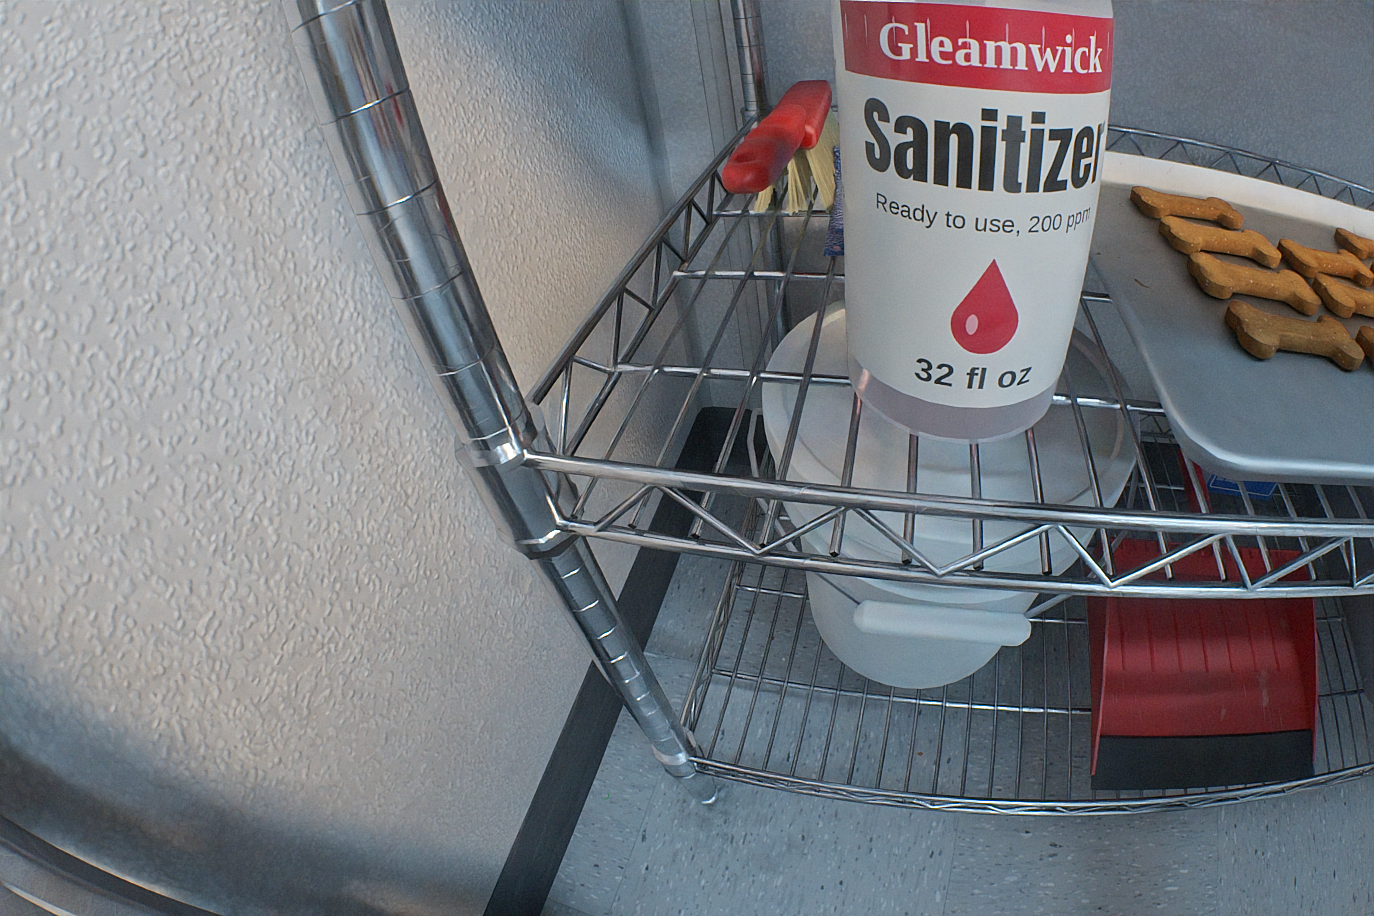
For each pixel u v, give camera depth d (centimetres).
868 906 39.9
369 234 13.1
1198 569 42.1
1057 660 54.4
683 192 60.7
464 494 35.8
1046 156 12.4
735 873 44.6
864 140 15.0
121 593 14.4
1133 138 39.3
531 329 41.7
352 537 26.9
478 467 17.8
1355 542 32.6
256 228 19.9
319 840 22.1
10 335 9.9
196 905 13.6
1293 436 15.9
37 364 11.1
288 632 22.6
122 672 13.8
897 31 12.0
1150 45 35.3
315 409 24.3
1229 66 32.8
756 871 44.4
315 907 20.5
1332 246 26.3
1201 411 18.0
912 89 12.7
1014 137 12.2
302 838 21.1
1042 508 13.6
